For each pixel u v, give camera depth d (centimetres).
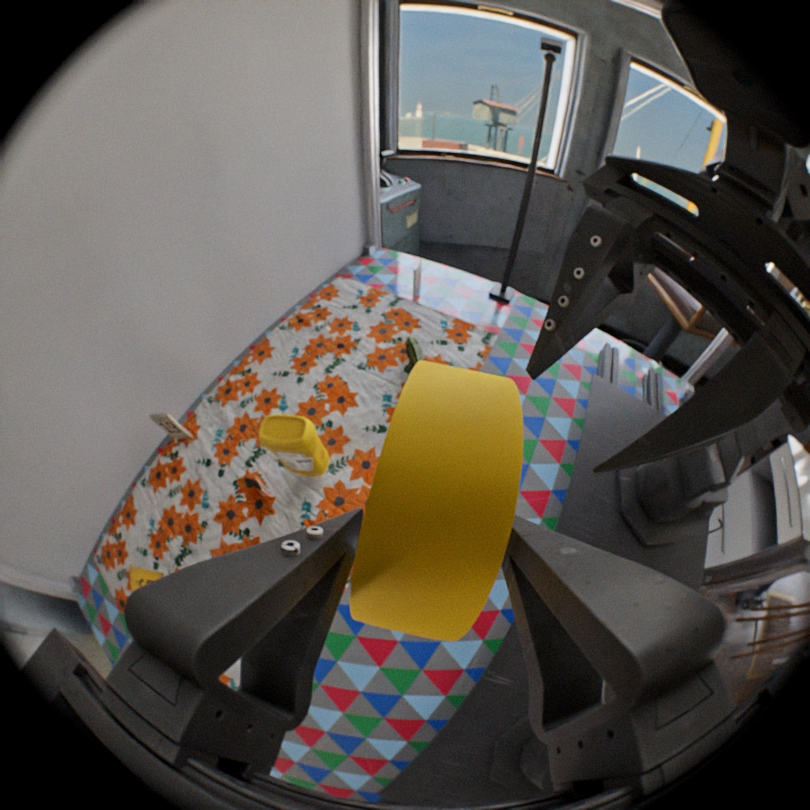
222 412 49.6
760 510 48.7
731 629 49.8
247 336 58.5
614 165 8.6
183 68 12.1
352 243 75.9
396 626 7.3
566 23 33.2
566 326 10.1
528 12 33.8
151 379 39.1
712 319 67.0
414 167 114.4
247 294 53.2
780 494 37.2
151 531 34.3
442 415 8.2
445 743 16.6
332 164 52.8
